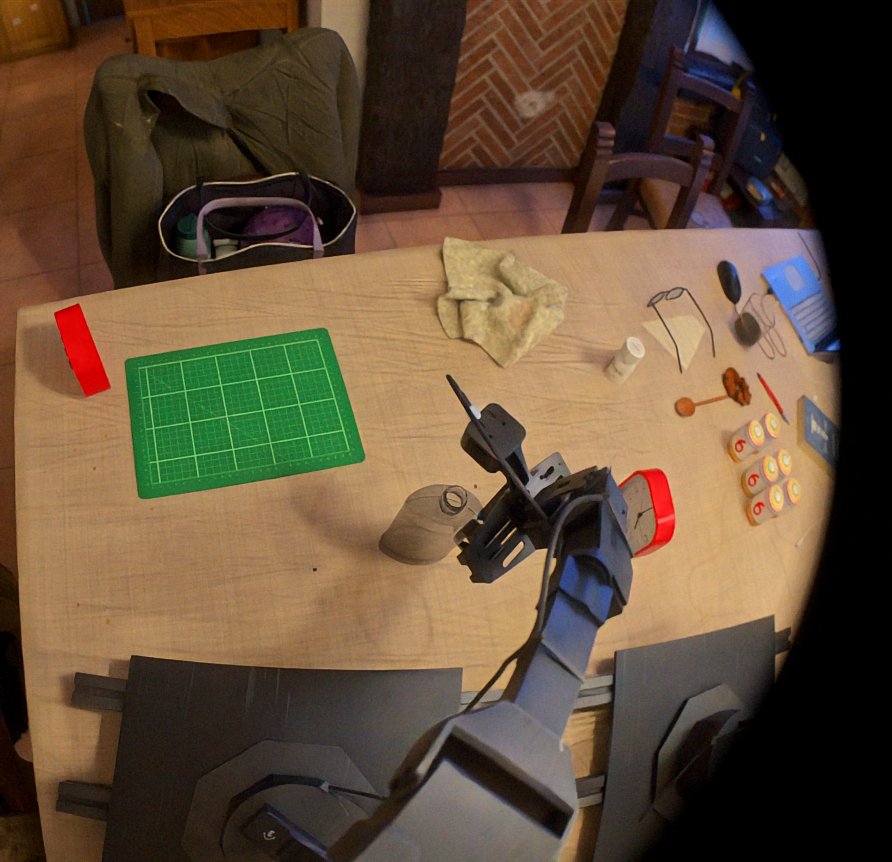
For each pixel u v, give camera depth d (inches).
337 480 30.38
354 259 37.31
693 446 27.53
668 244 35.61
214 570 28.86
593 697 20.78
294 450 31.41
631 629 23.32
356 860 6.87
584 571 12.04
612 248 35.90
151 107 42.34
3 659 46.93
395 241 76.82
